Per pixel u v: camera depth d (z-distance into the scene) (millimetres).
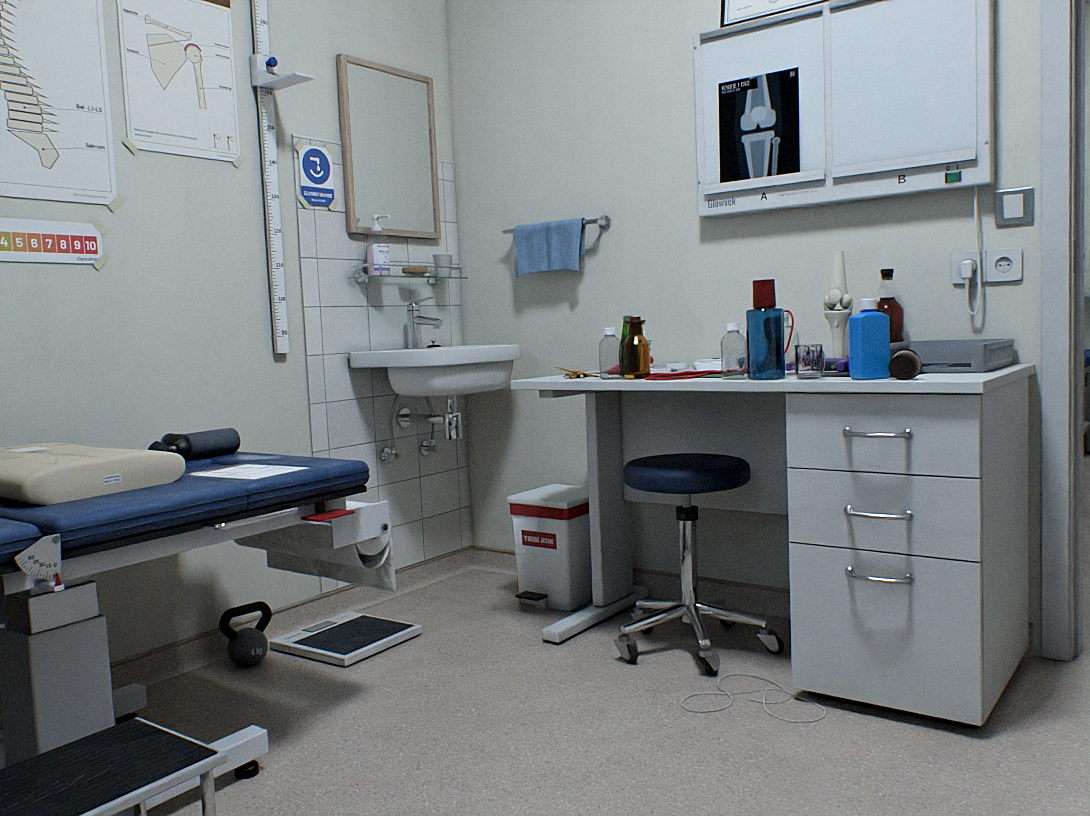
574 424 3179
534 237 3102
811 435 2084
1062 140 2235
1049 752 1865
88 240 2313
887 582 1969
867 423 2007
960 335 2422
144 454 1790
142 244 2432
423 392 2864
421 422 3137
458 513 3435
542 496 2964
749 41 2625
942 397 1911
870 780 1784
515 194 3240
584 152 3056
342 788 1842
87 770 1483
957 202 2398
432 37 3299
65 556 1516
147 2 2430
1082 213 2307
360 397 3040
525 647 2607
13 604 1761
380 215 2981
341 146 2961
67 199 2270
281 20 2776
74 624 1787
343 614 2888
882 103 2426
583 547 2951
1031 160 2289
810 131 2545
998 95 2319
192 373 2554
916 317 2483
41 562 1469
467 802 1767
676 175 2866
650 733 2029
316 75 2885
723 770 1849
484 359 2922
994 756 1859
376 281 3090
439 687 2342
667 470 2360
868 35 2432
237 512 1781
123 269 2391
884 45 2410
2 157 2149
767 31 2591
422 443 3266
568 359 3169
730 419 2655
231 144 2639
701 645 2332
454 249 3398
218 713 2239
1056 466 2306
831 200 2531
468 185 3362
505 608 2978
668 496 2799
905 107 2394
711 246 2817
